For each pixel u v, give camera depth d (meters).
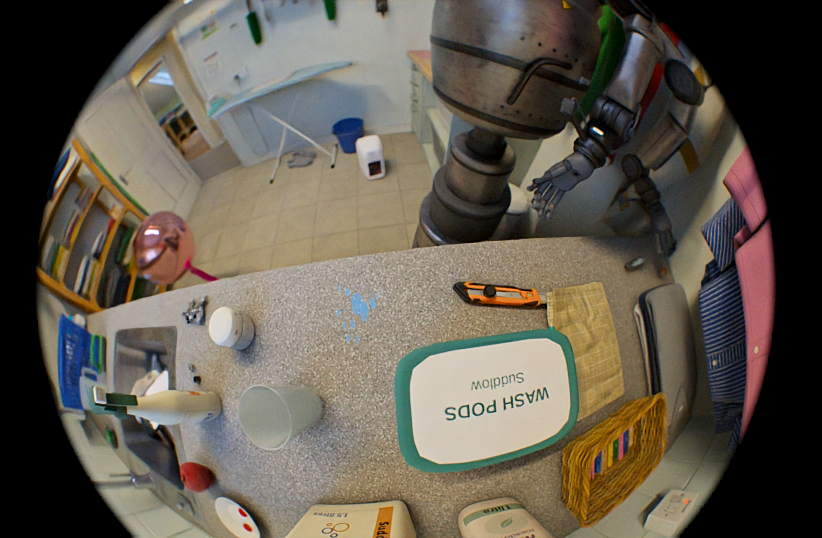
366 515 0.179
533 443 0.155
